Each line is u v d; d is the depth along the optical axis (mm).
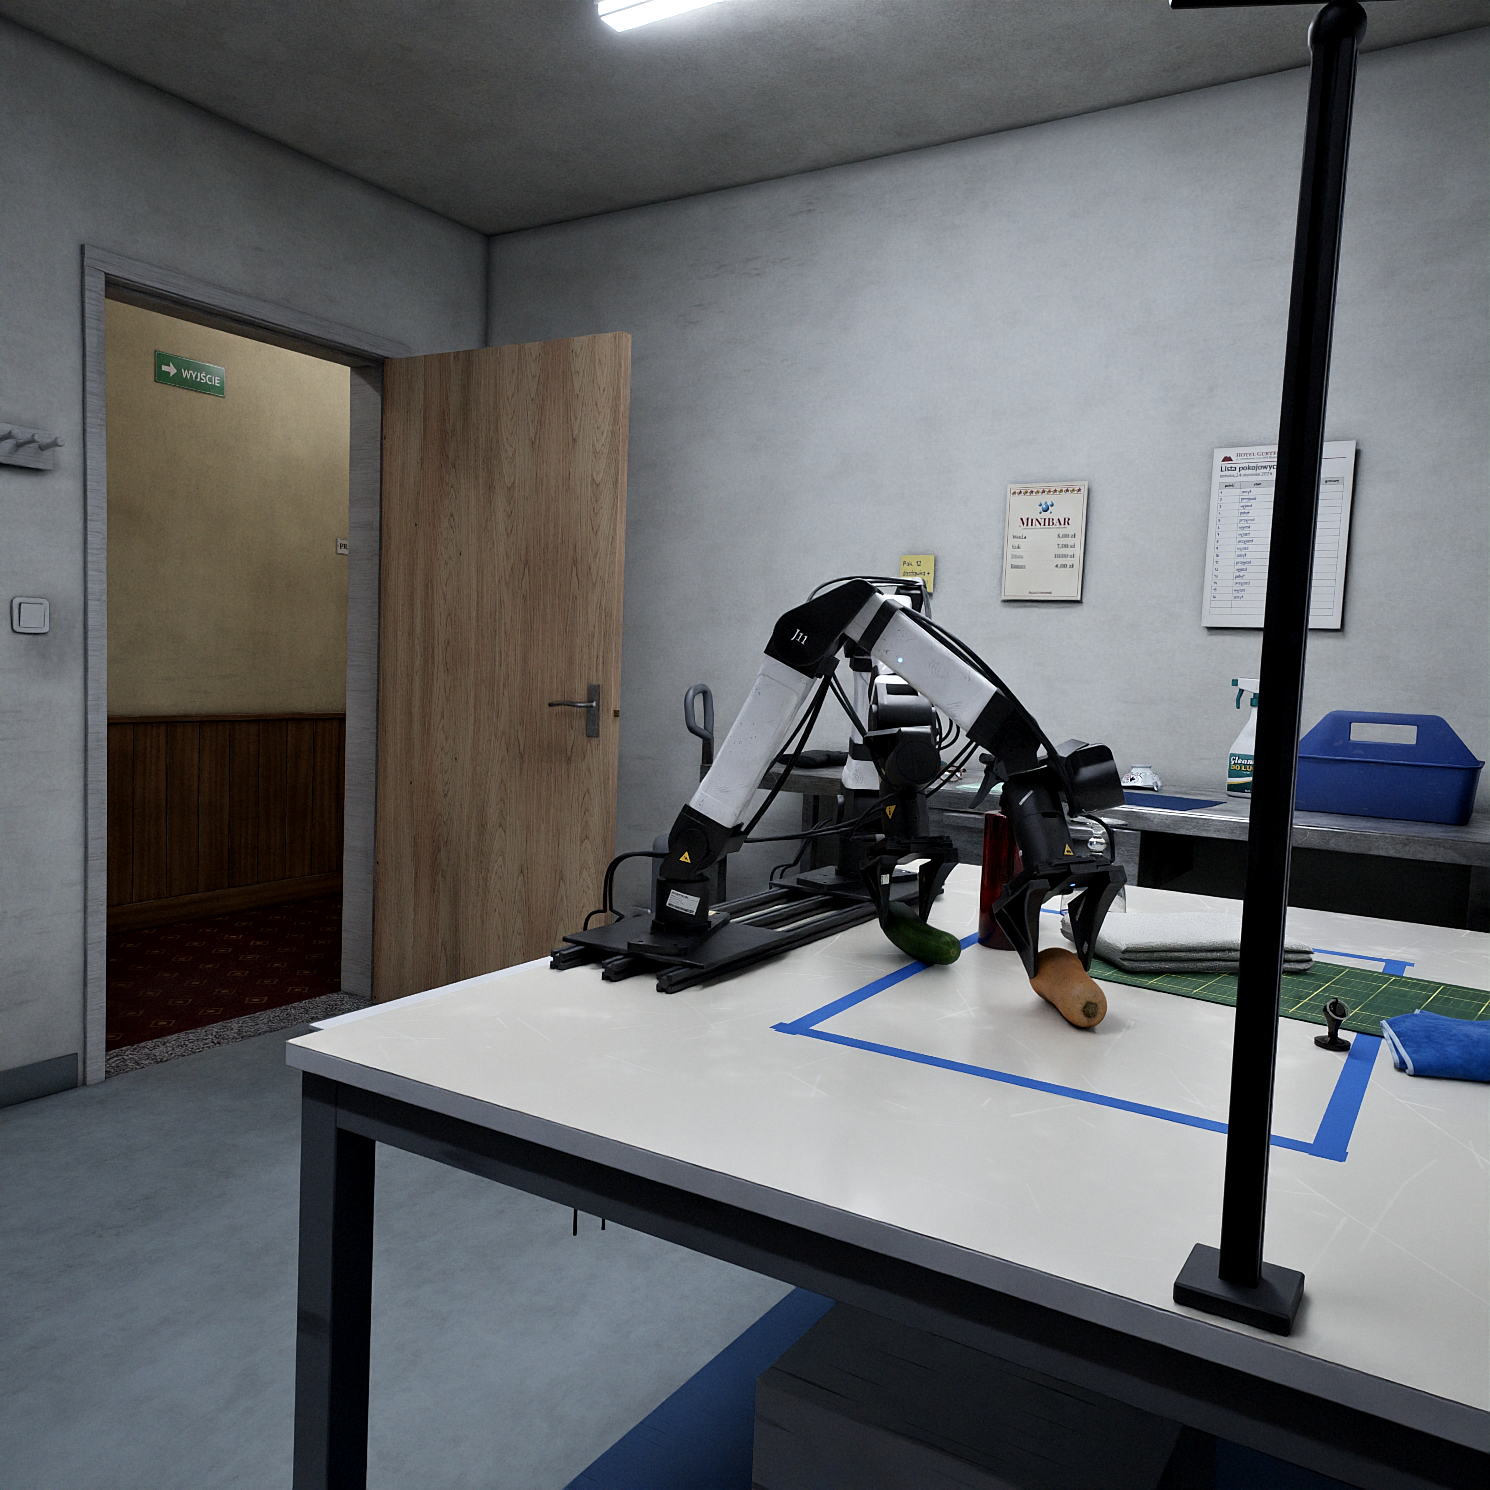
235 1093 3160
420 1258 2349
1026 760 1292
